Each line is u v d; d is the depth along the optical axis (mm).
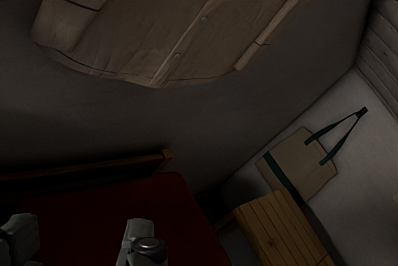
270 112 1341
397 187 1298
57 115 661
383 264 1337
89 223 673
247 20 587
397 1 812
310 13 832
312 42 989
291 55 993
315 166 1529
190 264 761
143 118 862
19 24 429
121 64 518
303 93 1357
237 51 663
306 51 1023
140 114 838
